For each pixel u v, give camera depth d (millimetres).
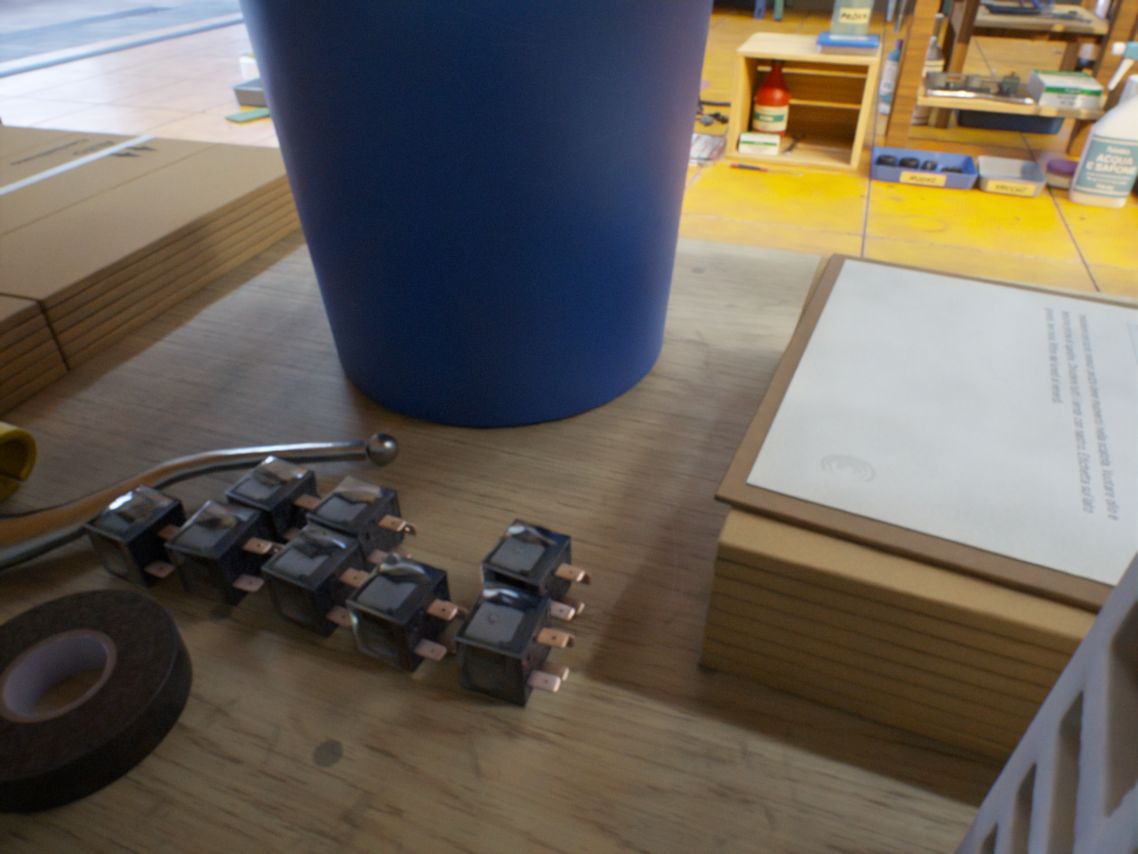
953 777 247
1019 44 2836
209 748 256
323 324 502
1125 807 111
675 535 340
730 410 419
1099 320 360
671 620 301
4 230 514
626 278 380
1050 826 144
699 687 276
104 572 322
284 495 319
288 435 402
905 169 1479
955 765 250
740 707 269
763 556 242
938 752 254
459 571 322
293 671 281
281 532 323
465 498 360
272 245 611
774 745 257
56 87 2276
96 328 467
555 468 378
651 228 376
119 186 588
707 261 583
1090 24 1663
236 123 1900
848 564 238
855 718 265
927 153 1578
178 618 302
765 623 260
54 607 281
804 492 259
